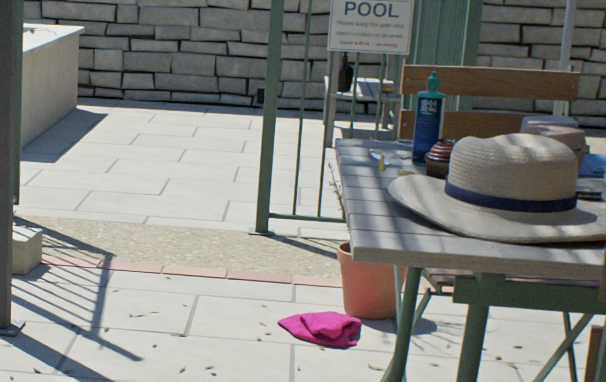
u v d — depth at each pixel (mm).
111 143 6542
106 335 3431
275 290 3939
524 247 1569
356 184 1930
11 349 3285
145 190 5382
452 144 2001
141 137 6784
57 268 4085
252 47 8065
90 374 3125
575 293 1577
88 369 3160
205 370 3187
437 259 1528
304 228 4809
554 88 2758
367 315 3670
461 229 1617
